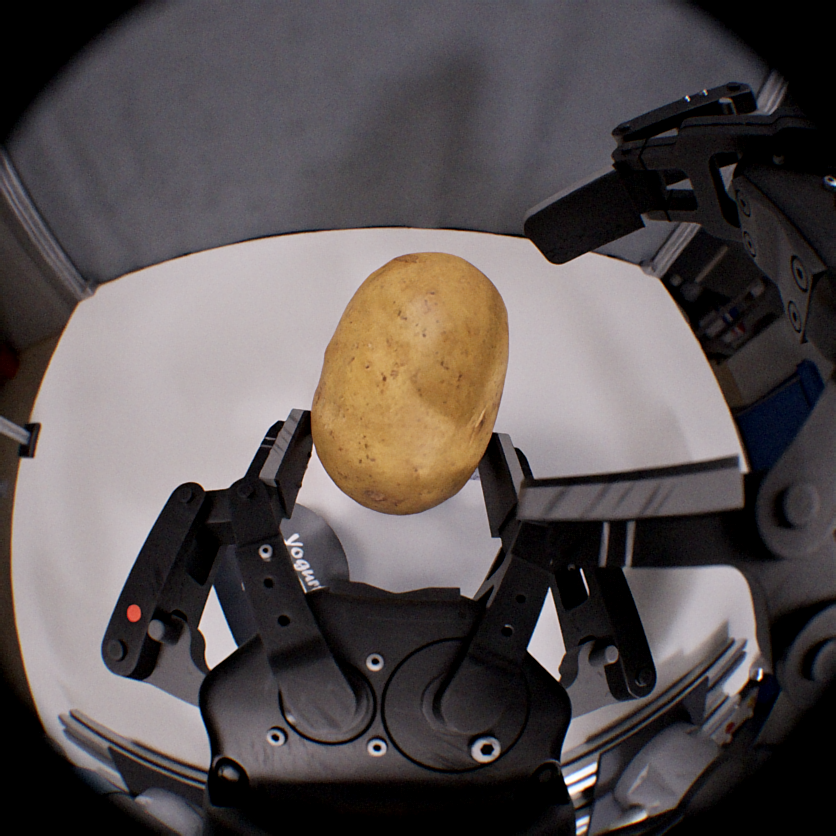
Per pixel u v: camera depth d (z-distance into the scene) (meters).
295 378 0.298
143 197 0.249
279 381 0.294
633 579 0.239
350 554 0.234
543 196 0.384
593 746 0.140
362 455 0.088
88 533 0.187
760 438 0.989
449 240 0.425
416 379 0.082
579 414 0.316
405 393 0.082
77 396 0.250
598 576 0.066
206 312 0.325
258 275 0.359
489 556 0.245
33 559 0.138
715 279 0.859
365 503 0.102
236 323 0.321
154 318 0.316
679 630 0.208
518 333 0.355
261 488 0.075
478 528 0.255
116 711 0.096
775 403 0.869
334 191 0.350
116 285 0.342
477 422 0.093
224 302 0.334
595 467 0.290
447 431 0.087
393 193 0.373
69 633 0.120
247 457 0.258
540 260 0.434
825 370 0.623
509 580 0.060
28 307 0.751
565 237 0.079
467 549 0.246
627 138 0.051
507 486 0.095
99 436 0.236
